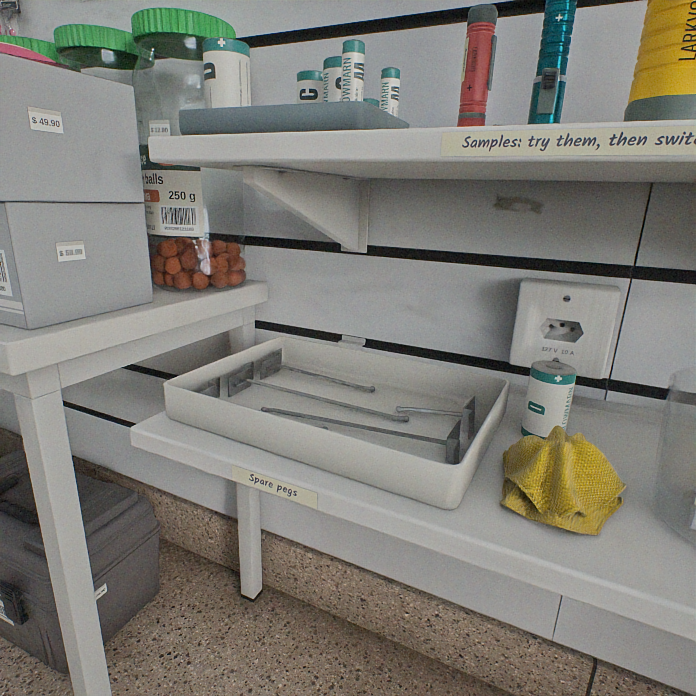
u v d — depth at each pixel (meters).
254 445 0.352
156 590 0.750
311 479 0.317
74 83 0.362
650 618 0.233
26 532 0.630
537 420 0.370
